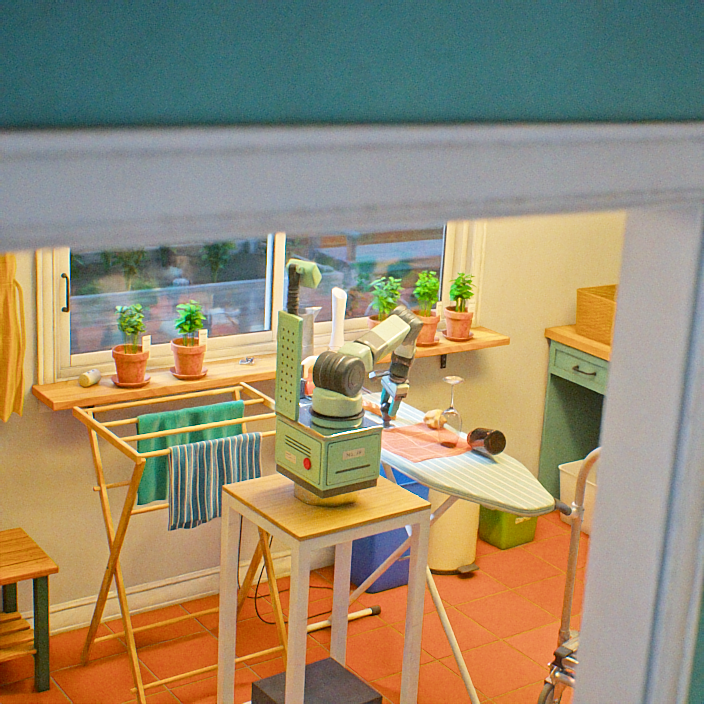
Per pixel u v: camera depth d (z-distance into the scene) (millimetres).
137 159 1078
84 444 4593
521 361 5798
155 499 4333
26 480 4494
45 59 1025
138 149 1074
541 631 4988
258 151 1145
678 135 1464
